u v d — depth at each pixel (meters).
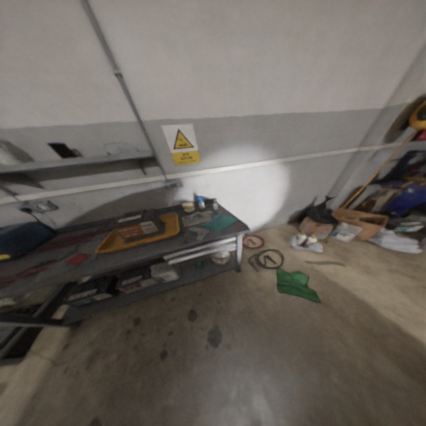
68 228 0.877
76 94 0.516
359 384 0.555
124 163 0.728
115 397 0.598
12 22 0.390
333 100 0.849
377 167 1.383
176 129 0.693
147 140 0.673
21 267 0.583
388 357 0.614
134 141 0.675
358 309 0.802
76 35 0.434
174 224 0.806
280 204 1.472
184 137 0.730
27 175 0.635
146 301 1.008
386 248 1.216
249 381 0.596
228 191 1.103
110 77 0.513
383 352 0.630
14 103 0.486
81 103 0.535
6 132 0.527
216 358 0.677
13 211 0.721
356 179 1.417
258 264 1.213
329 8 0.568
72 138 0.597
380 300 0.833
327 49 0.661
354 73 0.777
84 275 0.510
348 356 0.631
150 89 0.568
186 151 0.783
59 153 0.551
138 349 0.747
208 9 0.477
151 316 0.903
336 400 0.527
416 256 1.100
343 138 1.095
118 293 0.961
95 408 0.576
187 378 0.626
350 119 0.989
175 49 0.516
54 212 0.790
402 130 1.105
